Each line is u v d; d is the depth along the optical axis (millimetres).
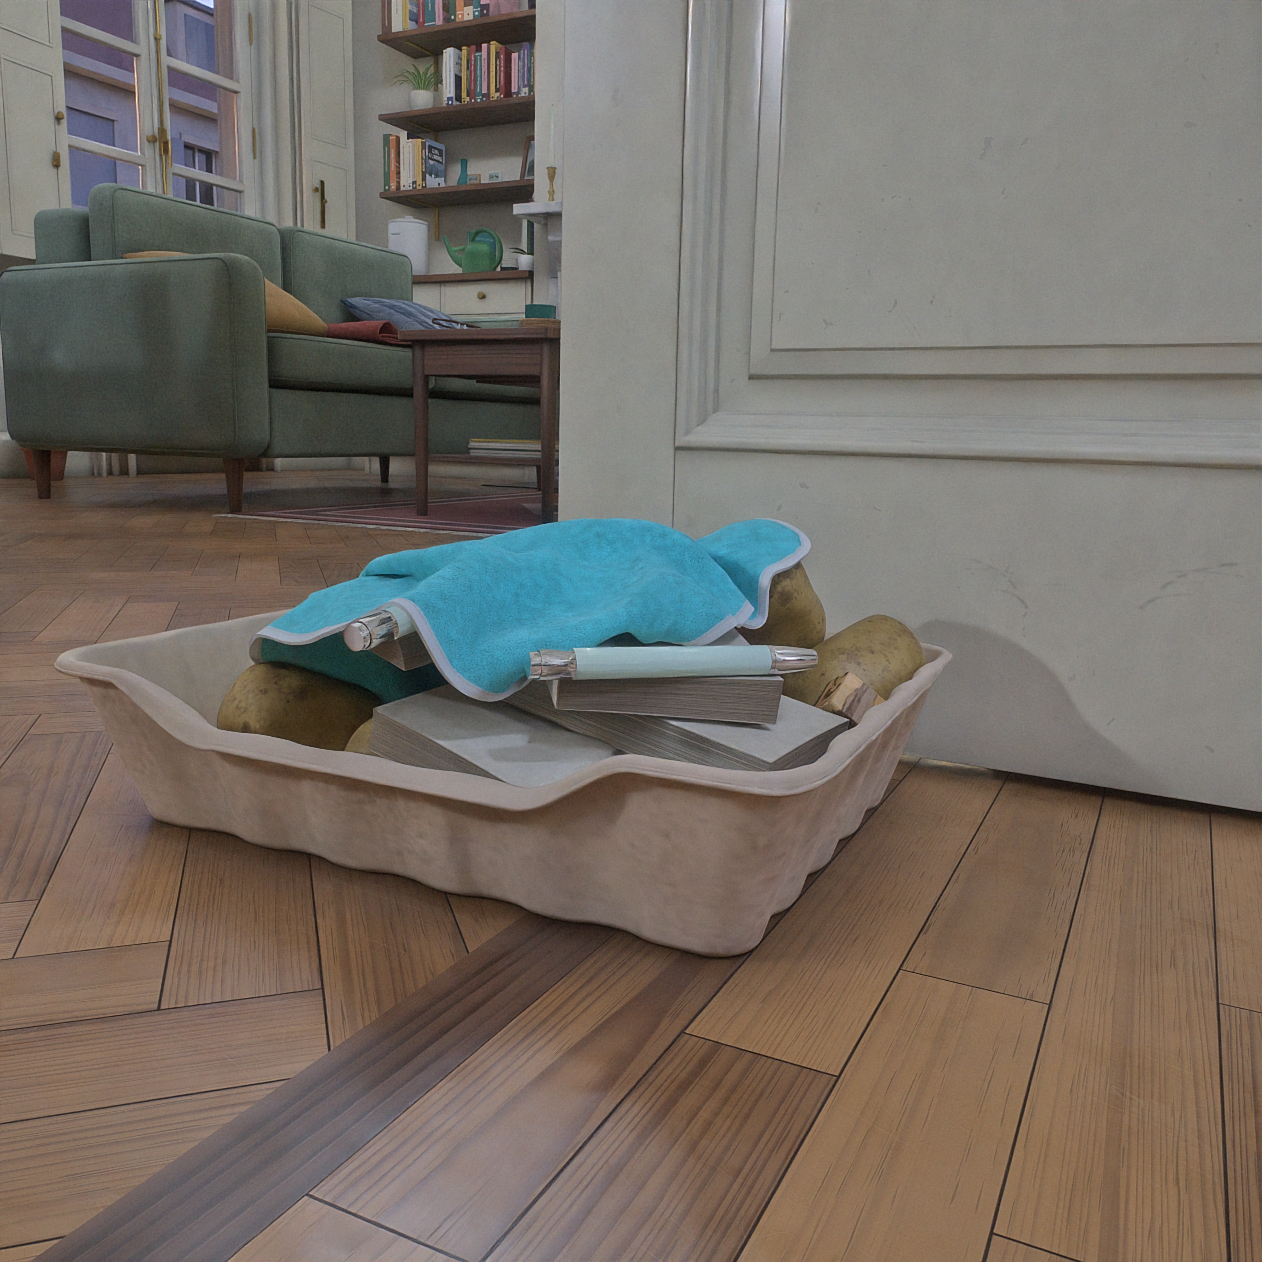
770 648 514
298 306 2971
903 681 618
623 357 807
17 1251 295
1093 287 655
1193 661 655
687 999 434
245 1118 353
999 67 663
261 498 3179
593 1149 343
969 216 683
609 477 826
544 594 545
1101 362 662
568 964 460
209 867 551
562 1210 315
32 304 2779
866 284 719
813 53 714
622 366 808
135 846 575
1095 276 654
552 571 556
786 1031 413
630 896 473
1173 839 624
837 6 703
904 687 561
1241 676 644
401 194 4773
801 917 511
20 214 3635
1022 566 694
